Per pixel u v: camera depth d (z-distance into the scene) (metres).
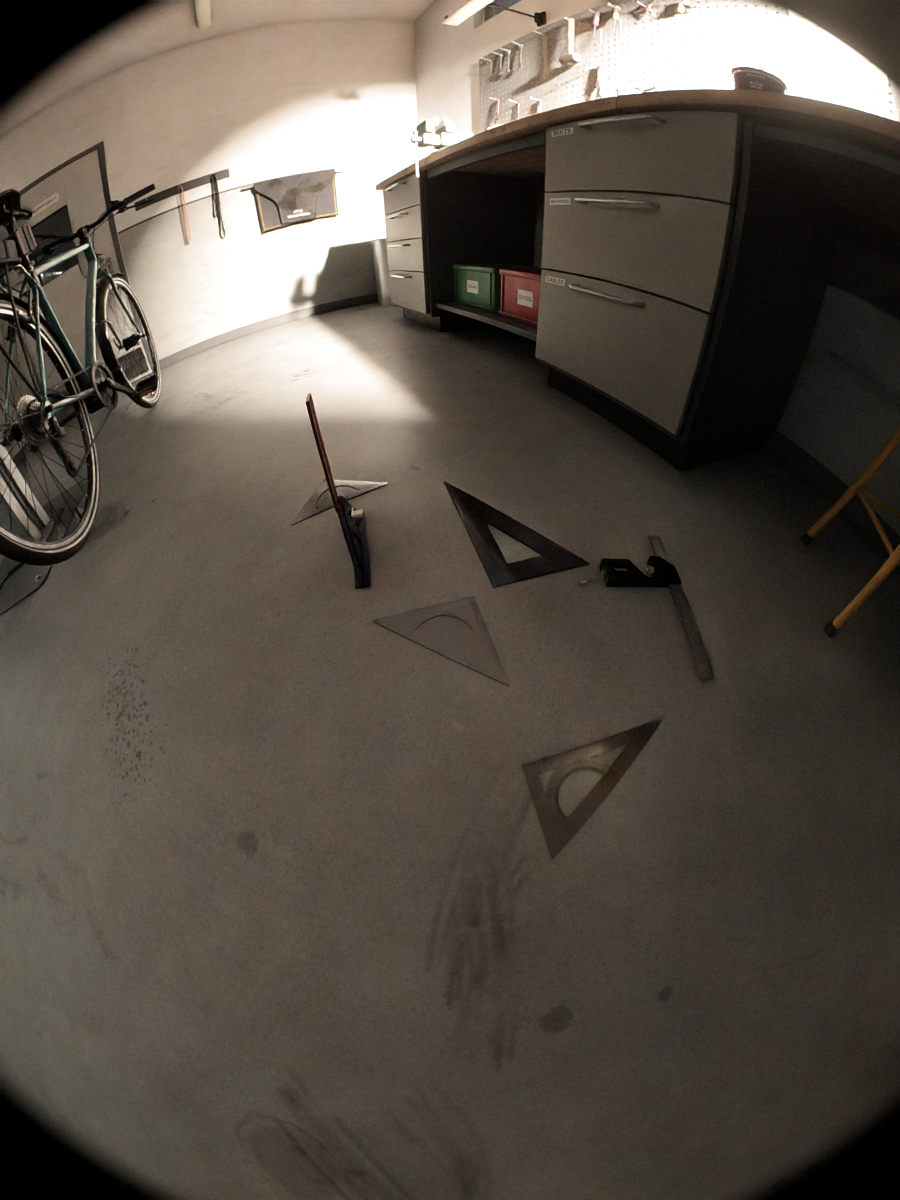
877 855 0.260
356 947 0.296
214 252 1.624
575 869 0.350
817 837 0.314
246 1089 0.138
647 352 0.677
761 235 0.345
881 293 0.339
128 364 1.862
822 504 0.787
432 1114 0.150
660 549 0.640
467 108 0.982
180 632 0.554
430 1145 0.112
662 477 0.803
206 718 0.462
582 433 0.922
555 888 0.338
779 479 0.845
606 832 0.374
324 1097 0.154
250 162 1.181
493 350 1.406
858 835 0.293
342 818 0.391
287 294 2.168
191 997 0.215
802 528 0.710
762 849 0.326
